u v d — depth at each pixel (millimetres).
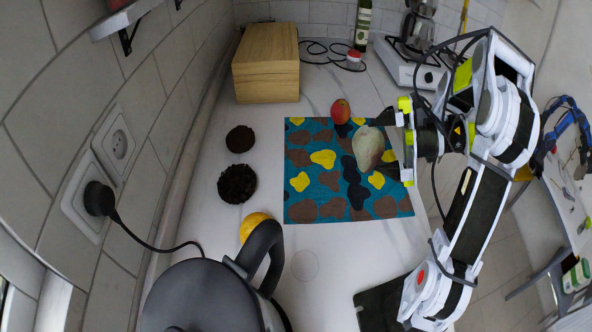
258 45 660
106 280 214
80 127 185
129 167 296
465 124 300
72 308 138
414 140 352
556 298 405
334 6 923
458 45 956
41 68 109
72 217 162
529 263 954
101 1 185
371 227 420
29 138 103
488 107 154
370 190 474
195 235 416
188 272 165
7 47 55
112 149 249
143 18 297
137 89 310
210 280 162
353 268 373
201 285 158
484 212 173
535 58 808
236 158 541
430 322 234
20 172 90
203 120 585
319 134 586
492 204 167
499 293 922
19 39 69
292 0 913
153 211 365
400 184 480
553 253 680
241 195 455
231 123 624
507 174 151
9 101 70
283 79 625
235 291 158
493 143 150
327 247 401
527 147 117
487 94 158
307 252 396
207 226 429
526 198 1107
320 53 872
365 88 732
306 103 673
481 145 176
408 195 460
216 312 145
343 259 384
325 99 686
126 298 251
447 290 185
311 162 527
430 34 661
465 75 237
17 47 68
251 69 602
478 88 183
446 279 189
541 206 903
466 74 233
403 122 371
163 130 409
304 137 580
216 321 140
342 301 338
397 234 406
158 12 343
